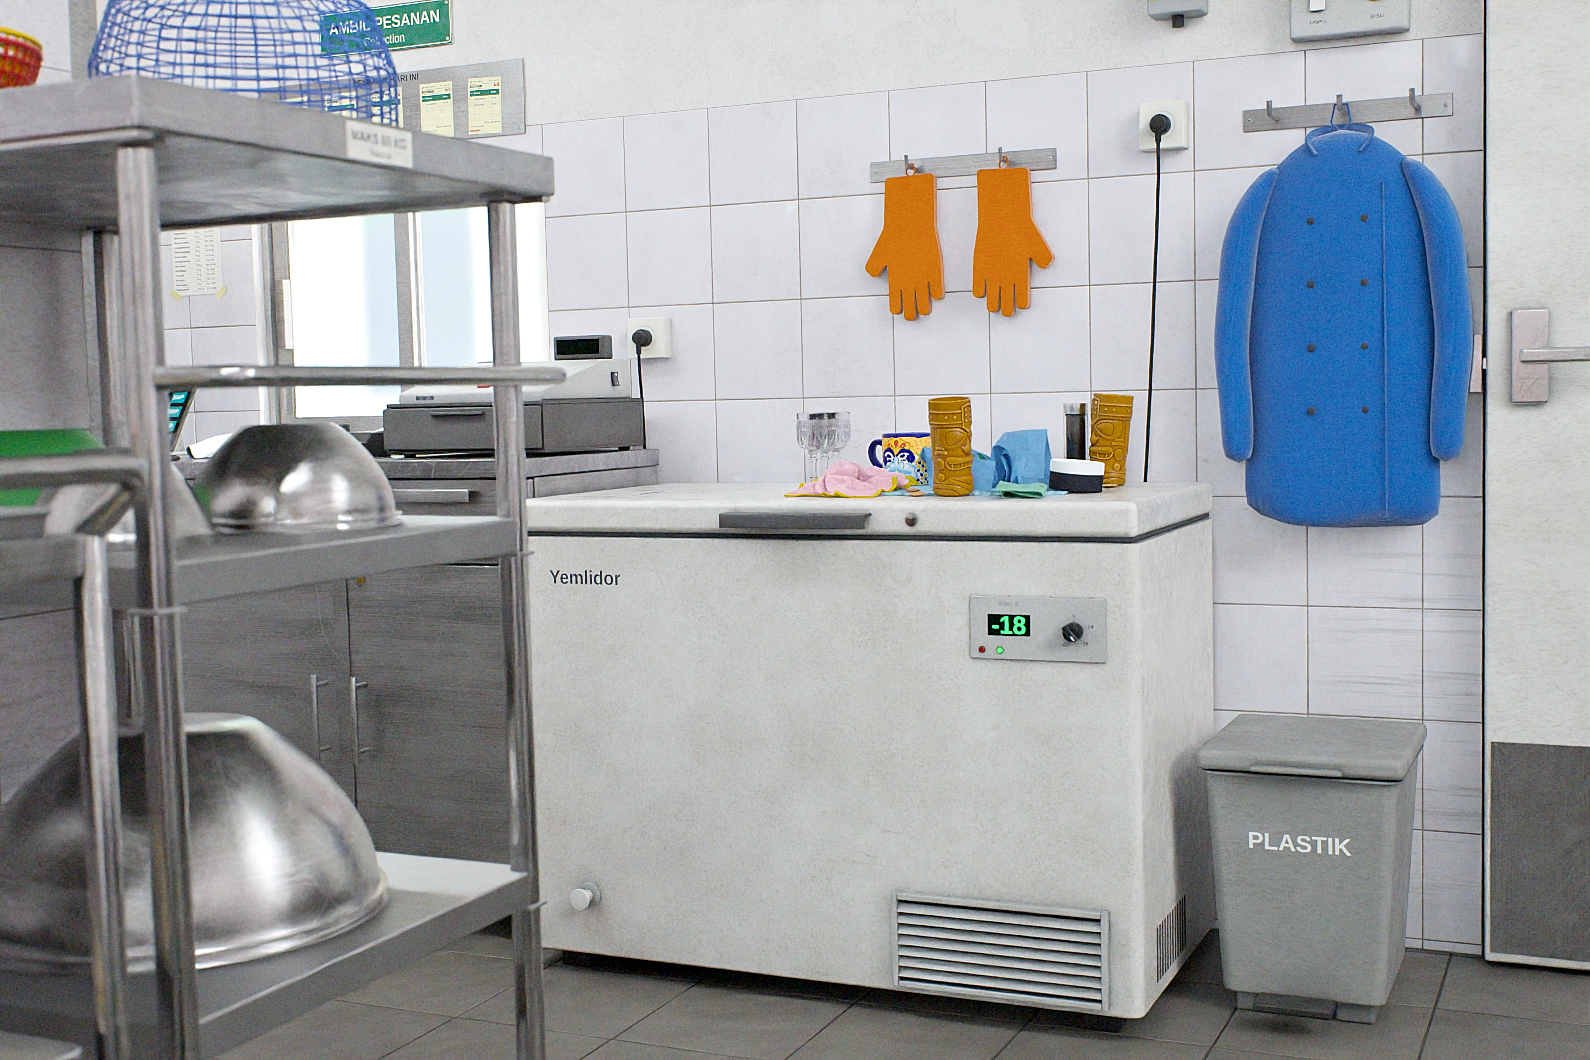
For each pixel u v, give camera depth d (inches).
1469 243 125.22
